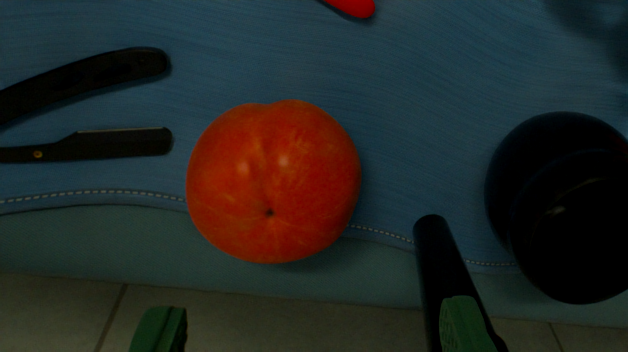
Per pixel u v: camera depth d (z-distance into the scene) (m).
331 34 0.336
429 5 0.344
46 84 0.302
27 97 0.302
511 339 0.460
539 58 0.373
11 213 0.331
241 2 0.318
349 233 0.384
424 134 0.373
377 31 0.342
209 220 0.284
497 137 0.386
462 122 0.376
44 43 0.302
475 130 0.380
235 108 0.305
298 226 0.290
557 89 0.384
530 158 0.332
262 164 0.282
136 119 0.326
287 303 0.420
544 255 0.380
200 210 0.283
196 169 0.283
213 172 0.278
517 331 0.471
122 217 0.347
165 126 0.331
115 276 0.359
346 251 0.392
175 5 0.311
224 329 0.382
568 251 0.386
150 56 0.309
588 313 0.465
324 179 0.289
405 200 0.385
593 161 0.315
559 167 0.316
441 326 0.214
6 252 0.338
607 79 0.391
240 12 0.320
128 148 0.326
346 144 0.307
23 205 0.327
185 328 0.189
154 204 0.345
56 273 0.351
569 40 0.374
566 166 0.315
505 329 0.469
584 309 0.462
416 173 0.380
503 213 0.337
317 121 0.301
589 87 0.389
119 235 0.350
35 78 0.300
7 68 0.302
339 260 0.393
